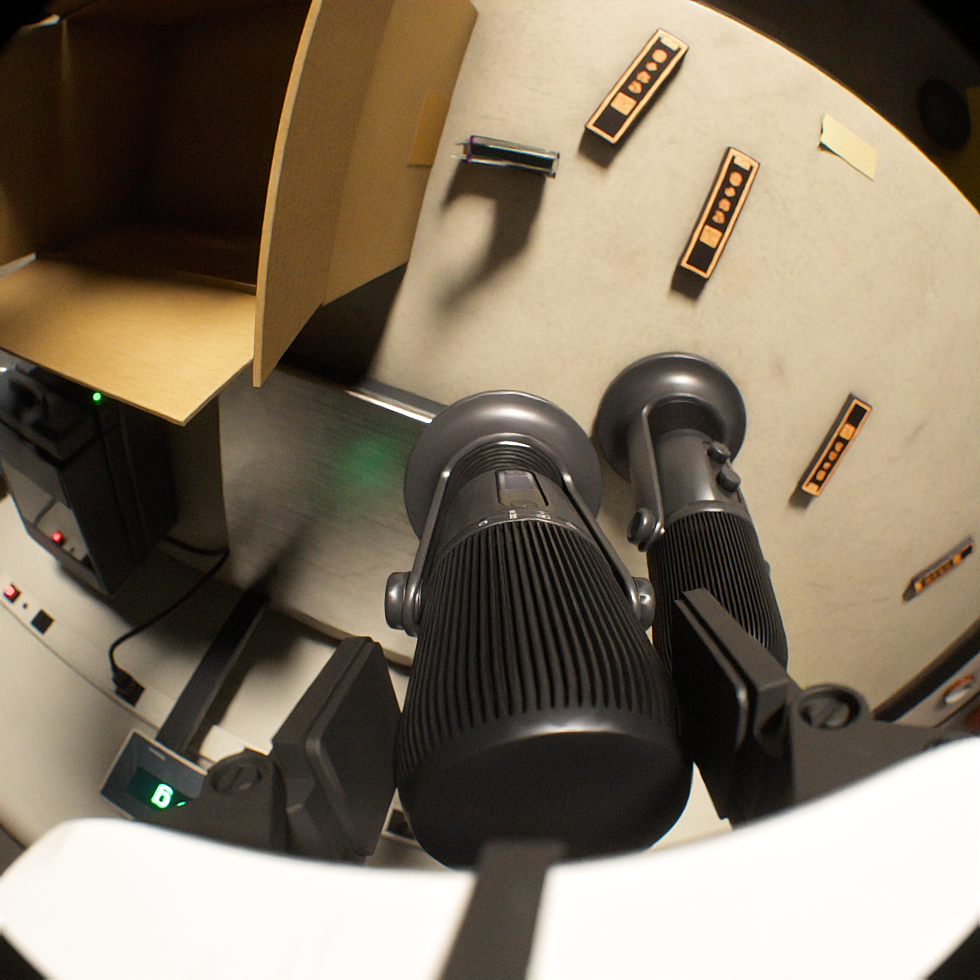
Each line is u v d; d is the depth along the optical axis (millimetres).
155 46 192
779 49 166
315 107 103
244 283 207
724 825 545
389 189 227
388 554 430
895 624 420
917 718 534
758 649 62
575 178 263
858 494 343
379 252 257
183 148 268
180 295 198
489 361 353
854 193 211
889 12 382
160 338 170
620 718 67
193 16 177
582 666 75
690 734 77
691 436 278
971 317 220
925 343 251
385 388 361
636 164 248
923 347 253
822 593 416
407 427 347
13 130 126
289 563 472
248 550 477
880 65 515
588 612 93
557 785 68
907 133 605
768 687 53
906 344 258
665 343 317
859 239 229
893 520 347
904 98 543
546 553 120
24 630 428
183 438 465
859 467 329
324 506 411
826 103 179
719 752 63
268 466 398
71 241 238
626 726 66
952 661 470
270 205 105
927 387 269
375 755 81
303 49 77
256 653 577
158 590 582
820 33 534
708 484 234
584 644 82
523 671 75
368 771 76
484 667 79
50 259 209
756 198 239
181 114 248
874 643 444
